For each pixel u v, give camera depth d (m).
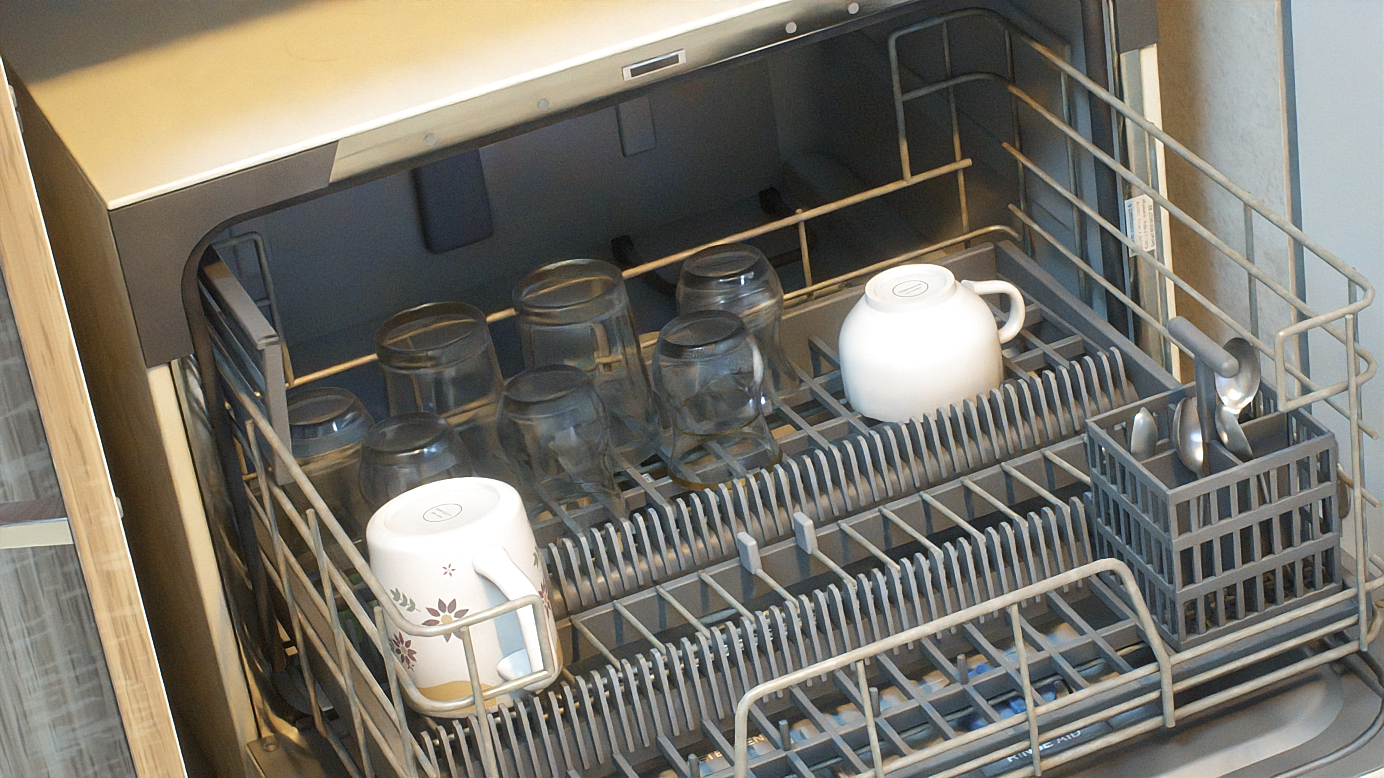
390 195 2.230
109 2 1.883
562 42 1.766
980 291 1.937
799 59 2.300
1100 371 1.918
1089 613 1.837
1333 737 1.732
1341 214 1.847
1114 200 1.934
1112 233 1.922
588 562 1.827
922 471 1.888
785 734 1.710
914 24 1.980
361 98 1.741
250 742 1.847
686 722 1.744
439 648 1.717
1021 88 2.009
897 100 1.996
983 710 1.724
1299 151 1.874
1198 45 1.950
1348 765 1.712
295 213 2.209
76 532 1.290
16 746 1.715
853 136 2.282
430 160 1.753
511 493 1.733
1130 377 1.928
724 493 1.847
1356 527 1.714
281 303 2.232
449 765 1.699
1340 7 1.778
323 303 2.244
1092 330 1.955
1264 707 1.750
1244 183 1.951
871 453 1.885
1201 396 1.724
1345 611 1.756
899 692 1.798
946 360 1.893
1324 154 1.846
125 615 1.311
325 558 1.662
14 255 1.232
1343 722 1.742
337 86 1.757
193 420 1.752
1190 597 1.725
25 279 1.237
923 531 1.879
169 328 1.722
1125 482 1.809
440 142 1.741
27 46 1.847
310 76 1.771
